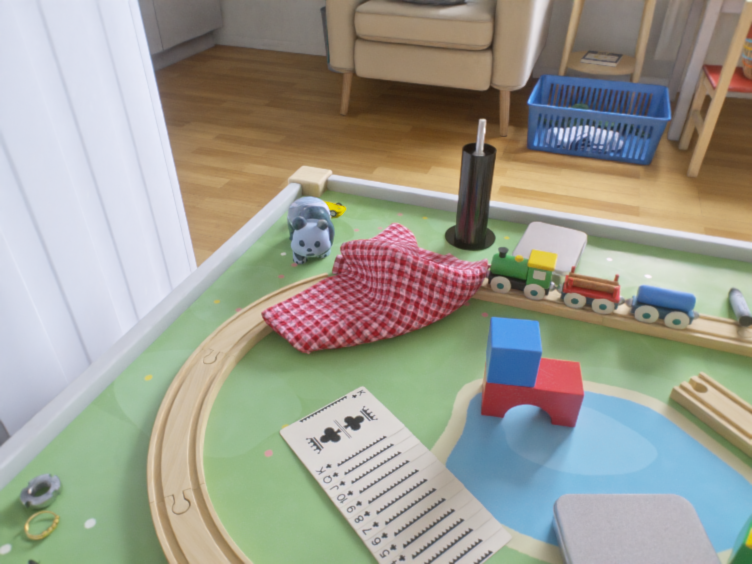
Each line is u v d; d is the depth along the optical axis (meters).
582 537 0.399
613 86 2.237
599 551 0.391
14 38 0.592
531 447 0.487
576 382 0.492
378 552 0.411
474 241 0.737
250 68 2.937
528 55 2.044
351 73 2.318
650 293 0.590
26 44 0.618
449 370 0.559
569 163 2.035
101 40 0.789
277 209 0.785
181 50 3.033
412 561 0.406
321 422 0.506
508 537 0.422
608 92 2.252
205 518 0.424
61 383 0.671
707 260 0.714
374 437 0.491
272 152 2.104
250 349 0.582
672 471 0.469
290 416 0.513
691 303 0.579
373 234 0.762
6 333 0.572
